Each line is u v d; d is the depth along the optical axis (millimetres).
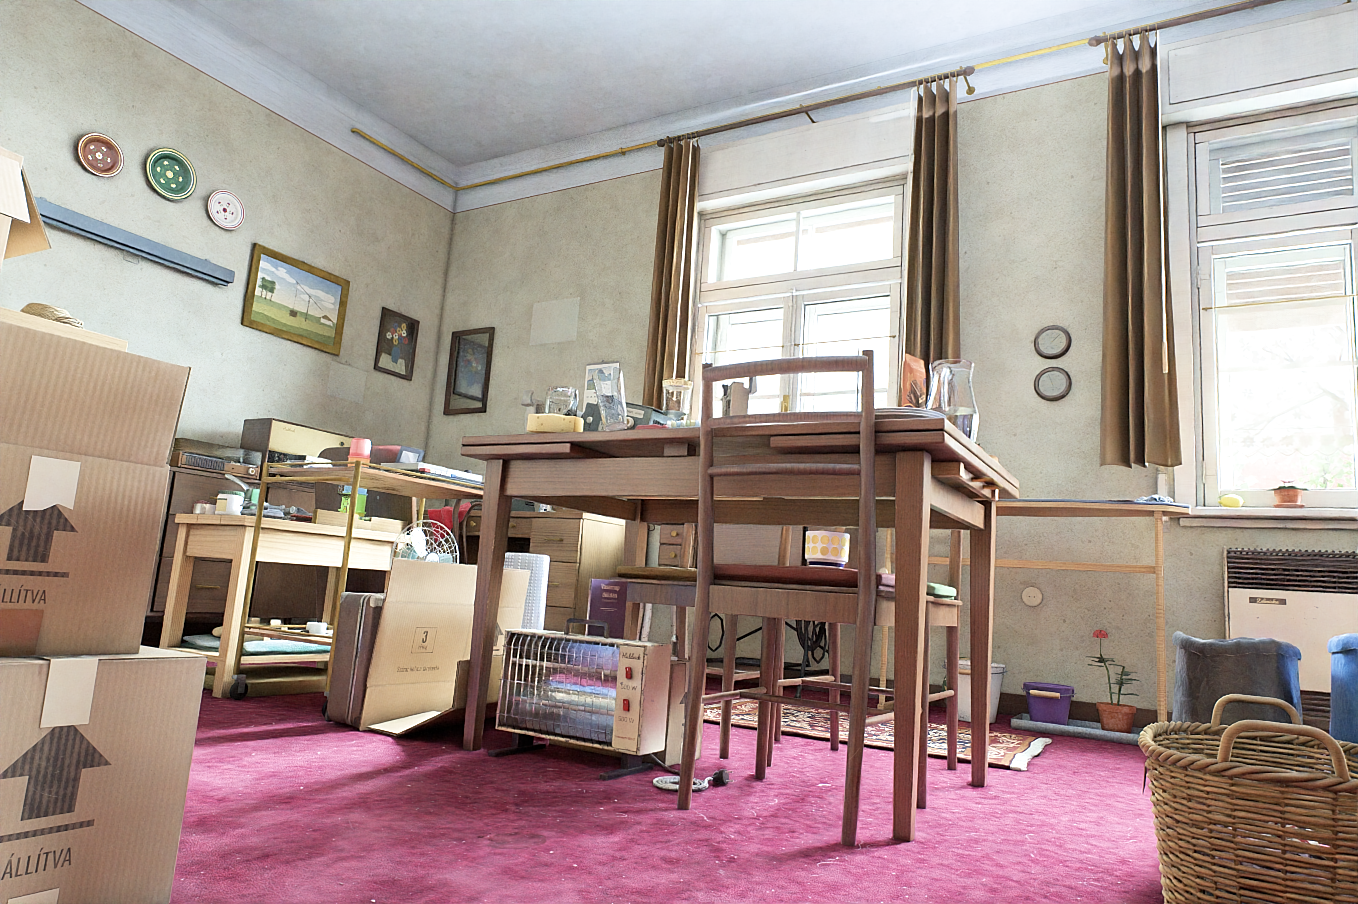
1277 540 3329
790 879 1300
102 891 974
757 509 2541
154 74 4282
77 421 988
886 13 4118
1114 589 3578
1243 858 1061
